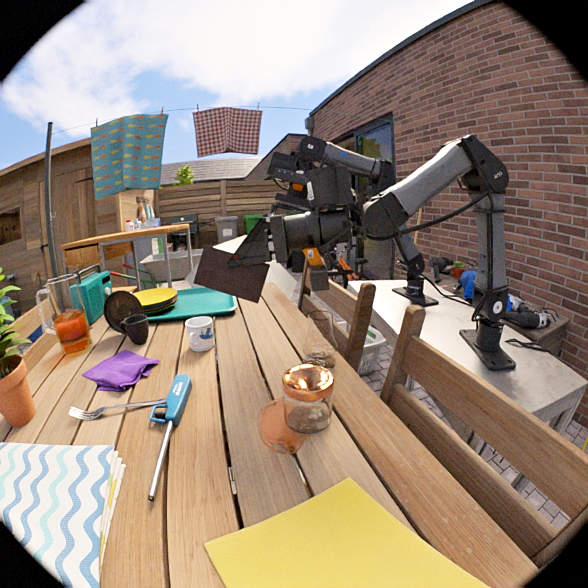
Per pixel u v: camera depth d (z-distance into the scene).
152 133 1.430
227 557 0.184
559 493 0.146
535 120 0.981
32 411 0.324
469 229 1.825
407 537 0.195
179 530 0.211
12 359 0.330
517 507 0.194
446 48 1.375
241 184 5.848
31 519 0.139
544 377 0.388
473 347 0.529
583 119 0.639
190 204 5.657
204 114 1.485
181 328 0.746
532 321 0.943
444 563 0.152
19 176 2.315
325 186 0.397
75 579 0.096
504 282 0.448
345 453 0.335
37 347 0.625
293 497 0.269
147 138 1.435
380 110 2.542
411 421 0.433
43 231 2.748
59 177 2.612
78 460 0.258
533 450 0.205
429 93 1.793
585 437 0.792
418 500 0.244
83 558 0.126
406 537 0.195
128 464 0.291
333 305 0.785
